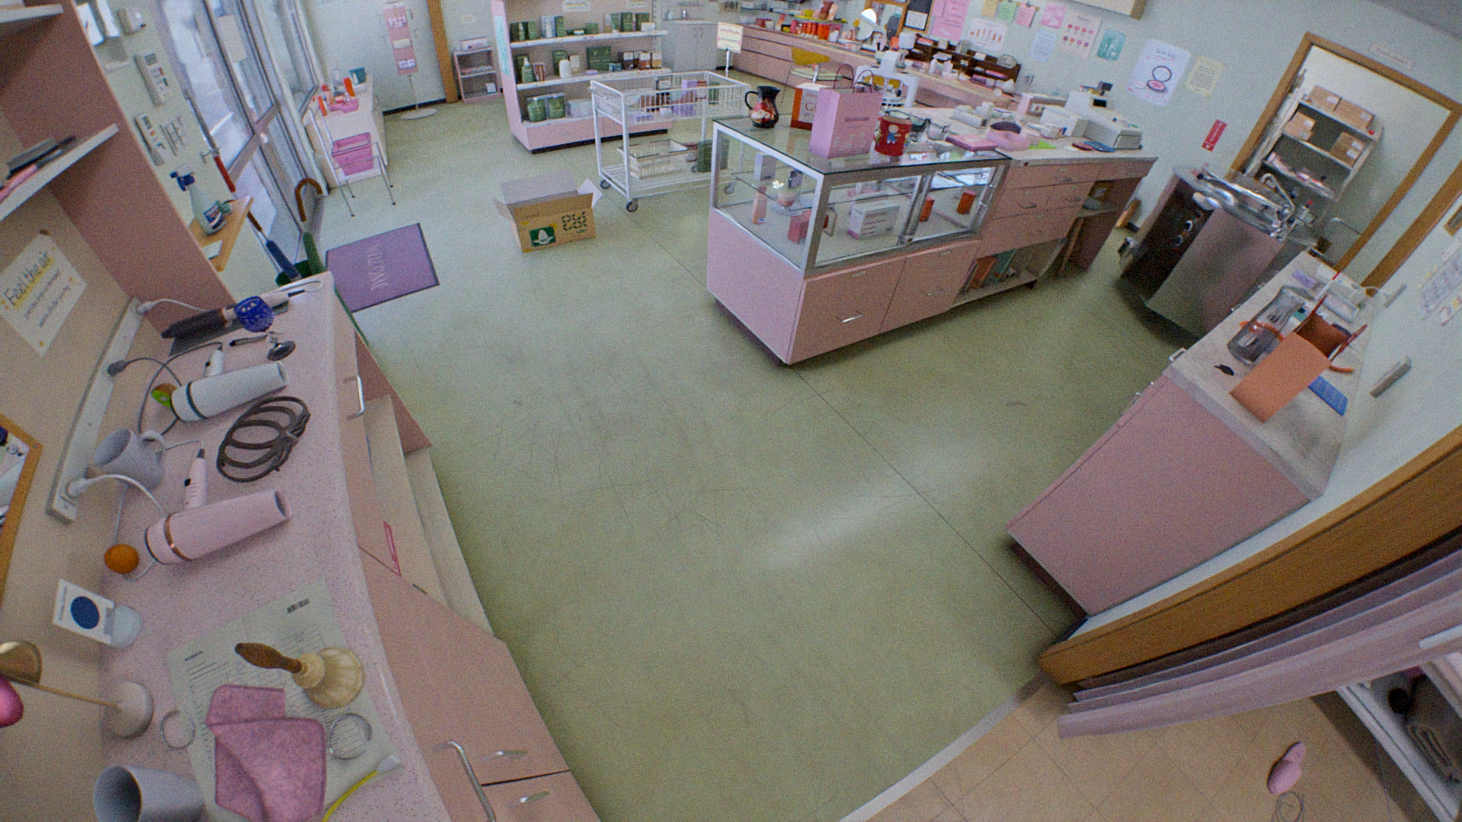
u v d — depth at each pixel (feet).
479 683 2.642
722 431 5.946
